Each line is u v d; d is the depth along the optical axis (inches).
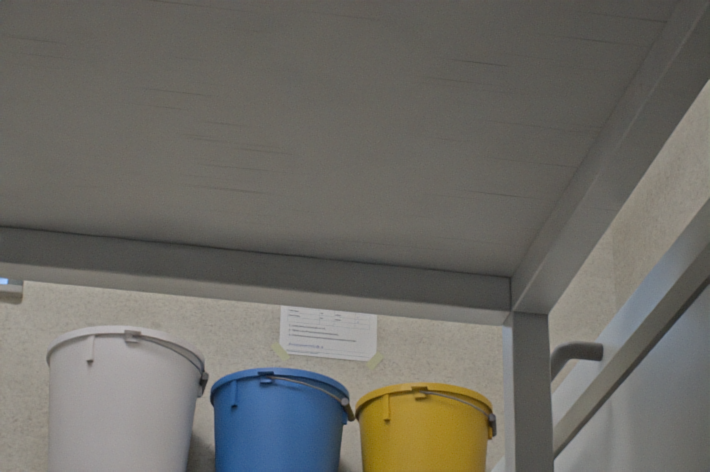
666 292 57.13
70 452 123.64
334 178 54.40
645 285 59.29
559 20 46.30
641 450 58.38
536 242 57.39
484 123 51.18
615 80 48.89
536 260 57.15
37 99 50.57
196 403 138.17
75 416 124.55
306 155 53.14
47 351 129.83
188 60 48.51
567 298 148.93
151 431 124.27
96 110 51.05
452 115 50.82
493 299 59.85
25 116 51.45
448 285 59.79
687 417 54.44
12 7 46.37
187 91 49.99
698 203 132.19
